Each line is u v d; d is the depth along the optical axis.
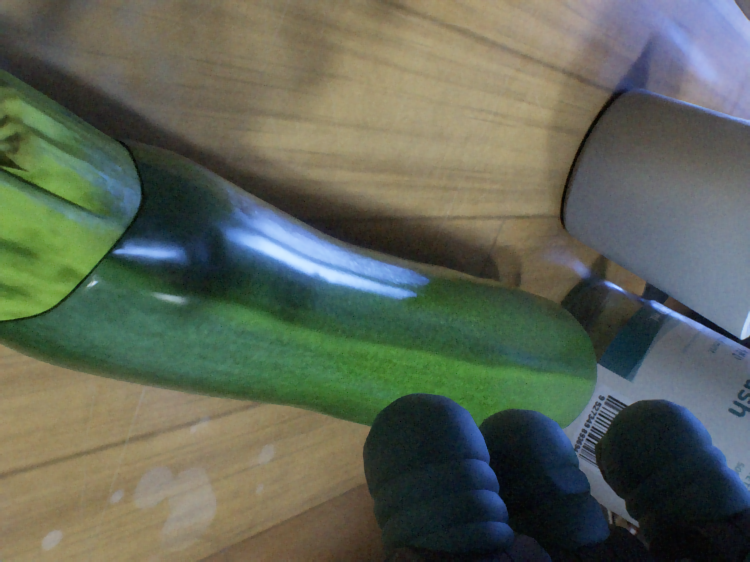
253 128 0.127
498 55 0.177
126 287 0.083
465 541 0.068
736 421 0.257
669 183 0.223
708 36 0.291
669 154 0.224
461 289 0.157
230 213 0.096
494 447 0.085
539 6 0.181
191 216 0.090
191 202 0.091
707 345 0.278
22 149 0.071
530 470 0.083
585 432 0.278
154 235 0.085
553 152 0.226
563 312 0.211
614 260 0.249
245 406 0.163
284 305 0.104
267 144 0.132
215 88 0.117
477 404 0.161
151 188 0.087
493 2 0.165
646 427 0.088
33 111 0.073
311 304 0.110
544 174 0.228
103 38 0.099
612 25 0.218
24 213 0.071
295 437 0.185
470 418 0.077
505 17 0.172
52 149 0.074
